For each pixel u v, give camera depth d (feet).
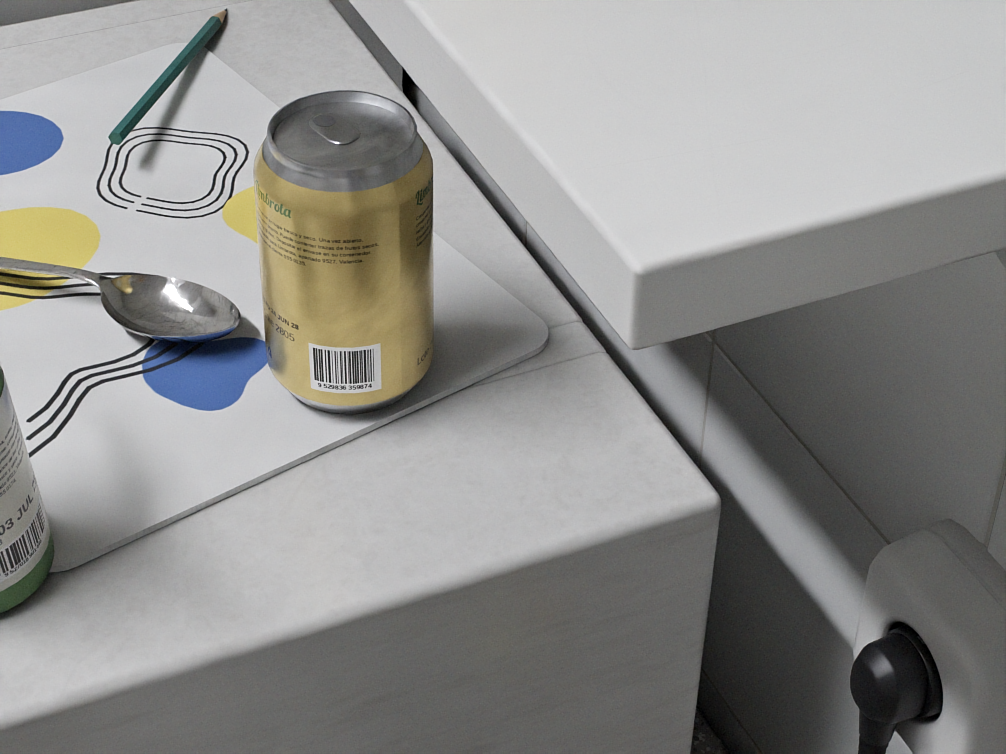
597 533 2.364
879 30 1.529
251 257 2.768
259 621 2.238
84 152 2.971
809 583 2.914
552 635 2.432
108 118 3.047
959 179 1.367
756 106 1.438
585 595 2.412
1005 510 2.383
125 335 2.625
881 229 1.353
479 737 2.492
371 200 2.284
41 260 2.754
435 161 2.988
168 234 2.808
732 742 3.328
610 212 1.328
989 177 1.372
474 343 2.625
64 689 2.153
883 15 1.548
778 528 2.963
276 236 2.339
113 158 2.959
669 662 2.569
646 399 3.300
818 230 1.327
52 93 3.102
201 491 2.390
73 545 2.313
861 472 2.686
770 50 1.502
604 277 1.329
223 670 2.218
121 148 2.981
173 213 2.849
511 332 2.645
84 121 3.039
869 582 2.494
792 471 2.874
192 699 2.224
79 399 2.520
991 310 2.304
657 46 1.503
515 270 2.774
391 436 2.491
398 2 1.573
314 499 2.398
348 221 2.286
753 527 3.043
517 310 2.684
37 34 3.266
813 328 2.709
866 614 2.522
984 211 1.387
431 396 2.538
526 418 2.523
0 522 2.150
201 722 2.254
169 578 2.288
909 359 2.499
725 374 2.998
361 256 2.322
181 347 2.607
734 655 3.230
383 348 2.420
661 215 1.326
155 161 2.955
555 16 1.537
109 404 2.514
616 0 1.559
